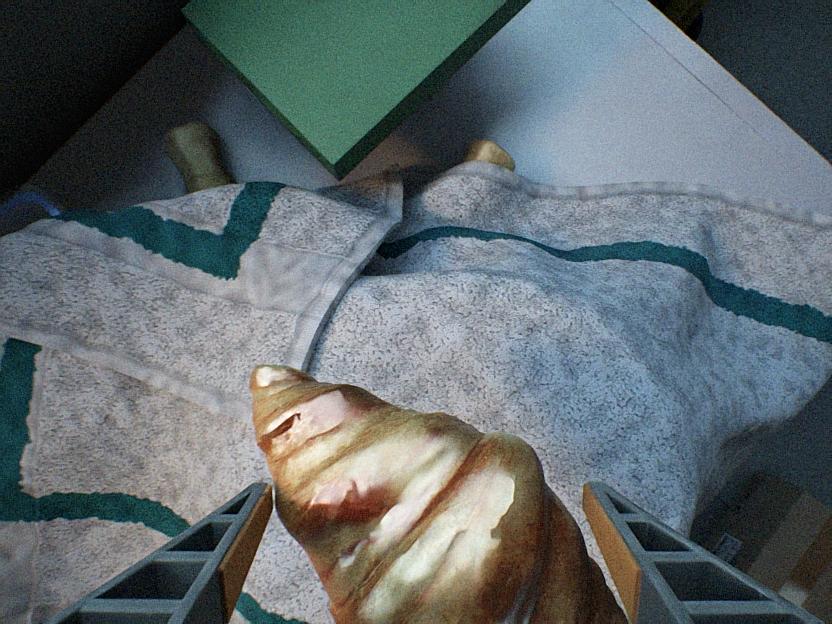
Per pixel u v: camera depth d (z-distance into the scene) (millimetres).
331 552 136
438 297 237
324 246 262
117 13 335
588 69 364
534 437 236
